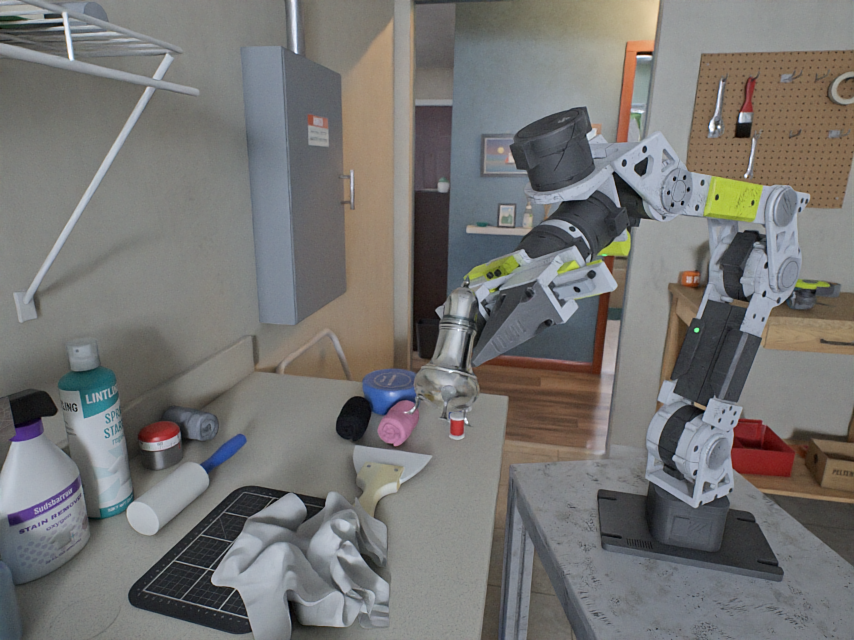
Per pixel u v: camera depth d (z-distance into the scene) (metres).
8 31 0.513
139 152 0.879
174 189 0.971
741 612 0.597
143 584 0.620
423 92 6.050
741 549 0.682
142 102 0.585
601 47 3.183
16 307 0.685
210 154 1.070
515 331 0.389
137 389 0.913
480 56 3.330
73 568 0.648
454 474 0.858
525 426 2.942
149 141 0.900
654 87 2.163
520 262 0.435
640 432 2.554
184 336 1.029
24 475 0.606
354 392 1.162
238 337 1.223
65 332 0.762
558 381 3.570
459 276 3.726
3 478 0.597
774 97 2.070
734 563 0.657
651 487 0.725
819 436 2.392
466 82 3.386
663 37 2.112
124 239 0.860
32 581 0.627
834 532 2.116
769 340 1.875
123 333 0.872
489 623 1.669
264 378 1.229
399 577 0.642
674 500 0.672
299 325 1.549
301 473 0.854
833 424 2.366
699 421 0.644
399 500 0.790
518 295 0.391
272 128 1.180
